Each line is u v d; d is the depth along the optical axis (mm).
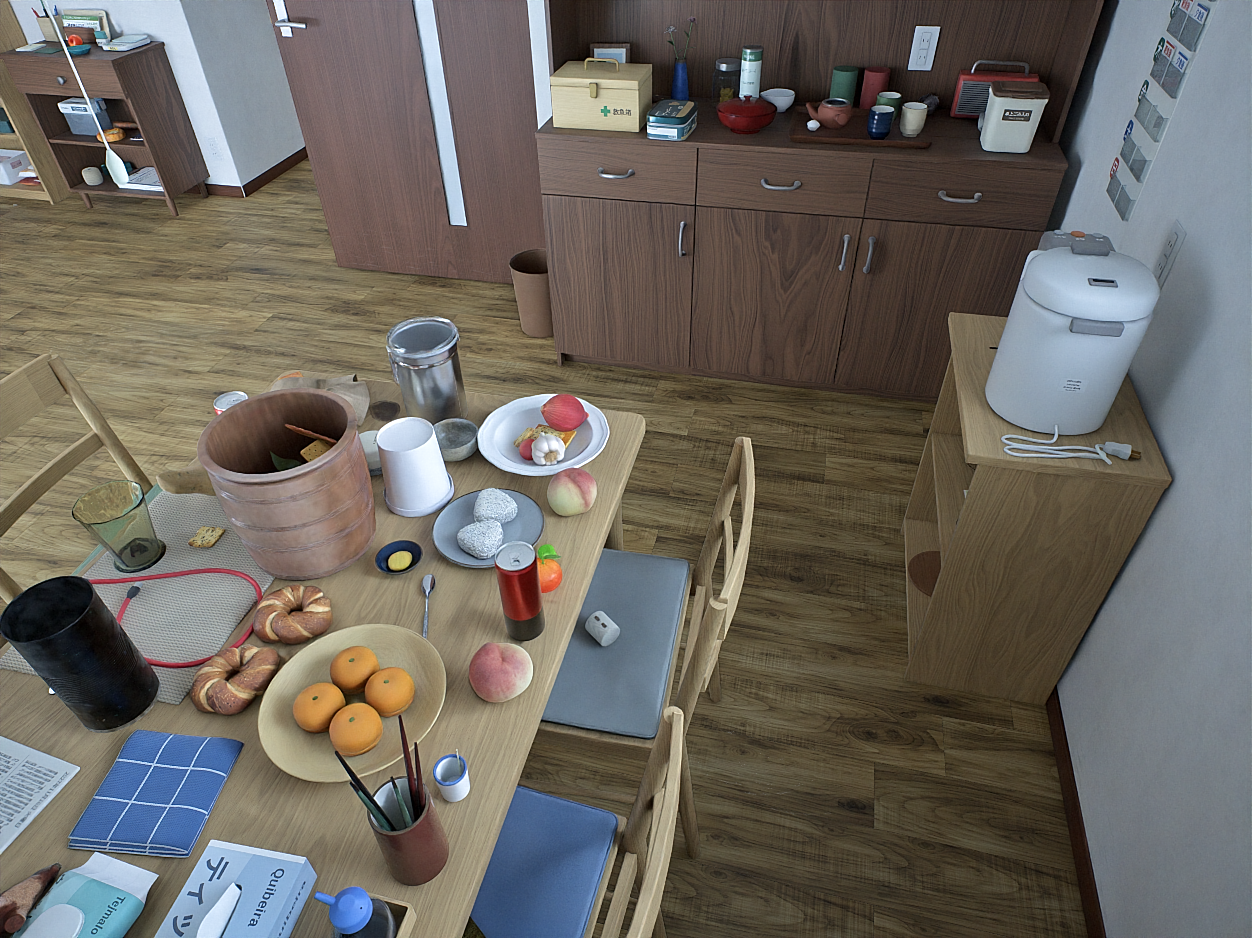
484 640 1166
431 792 990
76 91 3765
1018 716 1842
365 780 1004
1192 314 1443
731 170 2372
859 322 2583
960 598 1710
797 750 1787
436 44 2936
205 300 3448
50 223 4108
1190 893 1197
